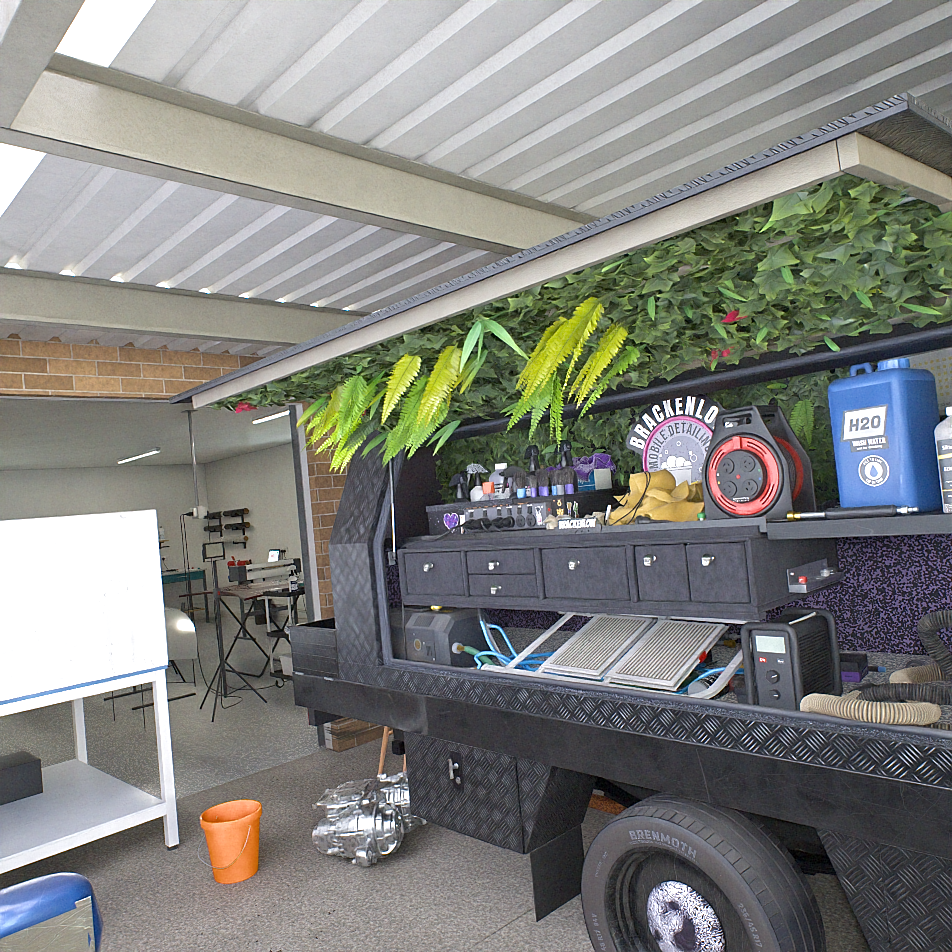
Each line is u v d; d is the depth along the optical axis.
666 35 1.830
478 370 2.260
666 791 2.045
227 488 13.053
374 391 2.439
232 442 10.734
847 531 1.799
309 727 5.690
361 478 3.180
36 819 3.647
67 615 3.475
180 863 3.563
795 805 1.792
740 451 2.056
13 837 3.447
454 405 2.523
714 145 2.503
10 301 2.975
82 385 4.137
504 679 2.507
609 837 2.188
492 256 3.348
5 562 3.318
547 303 1.668
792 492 2.058
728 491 2.086
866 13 1.820
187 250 2.929
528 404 2.150
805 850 2.621
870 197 1.133
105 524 3.625
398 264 3.403
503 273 1.449
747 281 1.635
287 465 11.598
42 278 3.060
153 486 12.994
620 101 2.120
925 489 1.797
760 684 2.003
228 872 3.301
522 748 2.421
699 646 2.341
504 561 2.544
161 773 3.738
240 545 12.807
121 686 3.622
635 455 2.805
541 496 2.723
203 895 3.229
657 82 2.039
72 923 0.979
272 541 12.030
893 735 1.659
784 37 1.886
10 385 3.902
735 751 1.896
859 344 1.829
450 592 2.745
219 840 3.291
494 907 2.910
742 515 2.081
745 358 2.066
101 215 2.539
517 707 2.434
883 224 1.388
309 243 2.978
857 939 2.498
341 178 2.246
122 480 12.657
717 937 2.010
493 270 1.416
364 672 3.030
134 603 3.684
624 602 2.201
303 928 2.891
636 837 2.119
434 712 2.725
